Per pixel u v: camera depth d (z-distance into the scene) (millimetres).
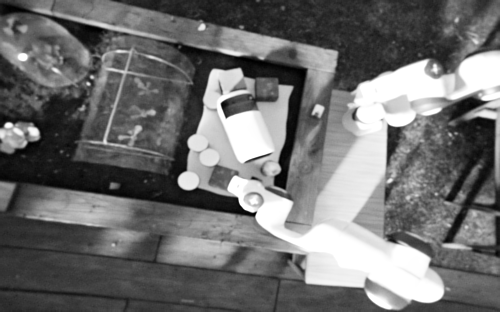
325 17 1975
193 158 1107
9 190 919
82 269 1472
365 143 1397
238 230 1013
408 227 1760
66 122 1068
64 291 1443
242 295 1555
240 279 1569
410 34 2046
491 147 1959
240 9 1892
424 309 1680
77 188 1028
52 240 1480
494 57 846
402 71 766
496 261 1800
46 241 1475
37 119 1058
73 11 1083
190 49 1193
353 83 1903
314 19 1956
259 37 1173
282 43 1182
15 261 1440
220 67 1199
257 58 1167
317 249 726
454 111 1973
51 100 1076
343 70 1910
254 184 880
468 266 1772
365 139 1401
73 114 1078
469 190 1871
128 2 1789
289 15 1942
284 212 850
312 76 1173
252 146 964
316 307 1597
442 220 1799
